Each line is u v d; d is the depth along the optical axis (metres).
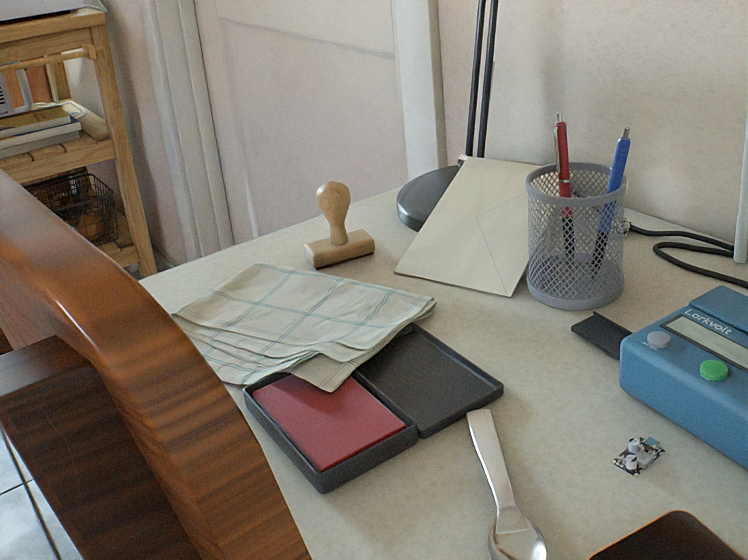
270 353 0.563
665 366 0.469
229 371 0.549
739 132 0.676
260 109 1.642
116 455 0.209
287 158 1.605
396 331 0.573
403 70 1.010
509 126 0.906
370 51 1.247
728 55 0.663
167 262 2.166
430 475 0.450
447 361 0.553
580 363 0.547
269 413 0.491
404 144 1.233
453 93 0.969
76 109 2.238
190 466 0.199
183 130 1.798
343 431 0.469
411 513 0.422
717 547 0.375
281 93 1.545
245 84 1.667
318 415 0.485
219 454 0.205
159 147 1.950
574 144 0.834
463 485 0.441
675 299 0.621
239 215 1.871
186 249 1.957
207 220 1.895
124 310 0.200
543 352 0.562
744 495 0.419
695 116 0.706
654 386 0.479
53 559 1.285
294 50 1.455
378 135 1.309
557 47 0.814
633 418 0.488
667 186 0.753
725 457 0.449
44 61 1.756
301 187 1.592
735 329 0.499
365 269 0.698
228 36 1.668
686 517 0.395
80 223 2.066
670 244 0.704
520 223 0.701
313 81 1.431
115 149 1.975
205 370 0.204
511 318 0.608
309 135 1.501
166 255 2.176
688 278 0.652
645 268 0.672
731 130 0.681
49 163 1.875
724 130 0.687
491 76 0.774
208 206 1.888
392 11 1.160
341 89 1.361
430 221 0.729
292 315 0.612
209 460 0.203
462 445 0.473
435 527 0.412
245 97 1.685
